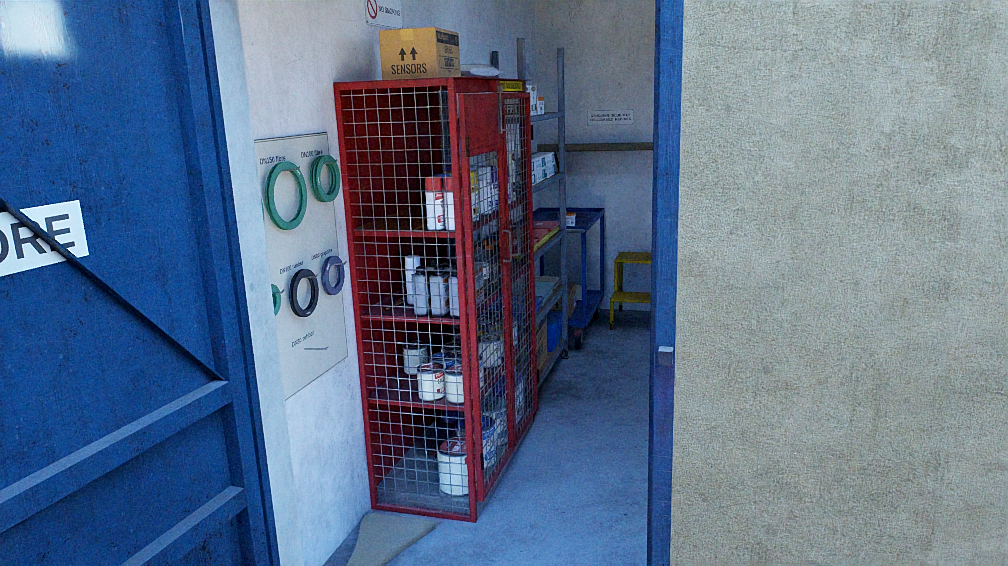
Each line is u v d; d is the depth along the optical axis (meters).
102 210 1.228
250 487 1.567
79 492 1.216
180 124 1.375
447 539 2.907
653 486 1.346
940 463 1.194
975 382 1.149
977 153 1.070
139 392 1.321
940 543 1.227
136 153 1.286
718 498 1.318
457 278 2.760
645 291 5.800
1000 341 1.124
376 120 3.040
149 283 1.329
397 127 3.238
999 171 1.068
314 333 2.624
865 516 1.251
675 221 1.215
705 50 1.139
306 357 2.579
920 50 1.058
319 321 2.654
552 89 5.611
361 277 2.965
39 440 1.144
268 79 2.331
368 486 3.122
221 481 1.534
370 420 3.049
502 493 3.229
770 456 1.272
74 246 1.181
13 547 1.114
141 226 1.305
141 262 1.309
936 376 1.163
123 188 1.265
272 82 2.352
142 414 1.330
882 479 1.227
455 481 3.049
